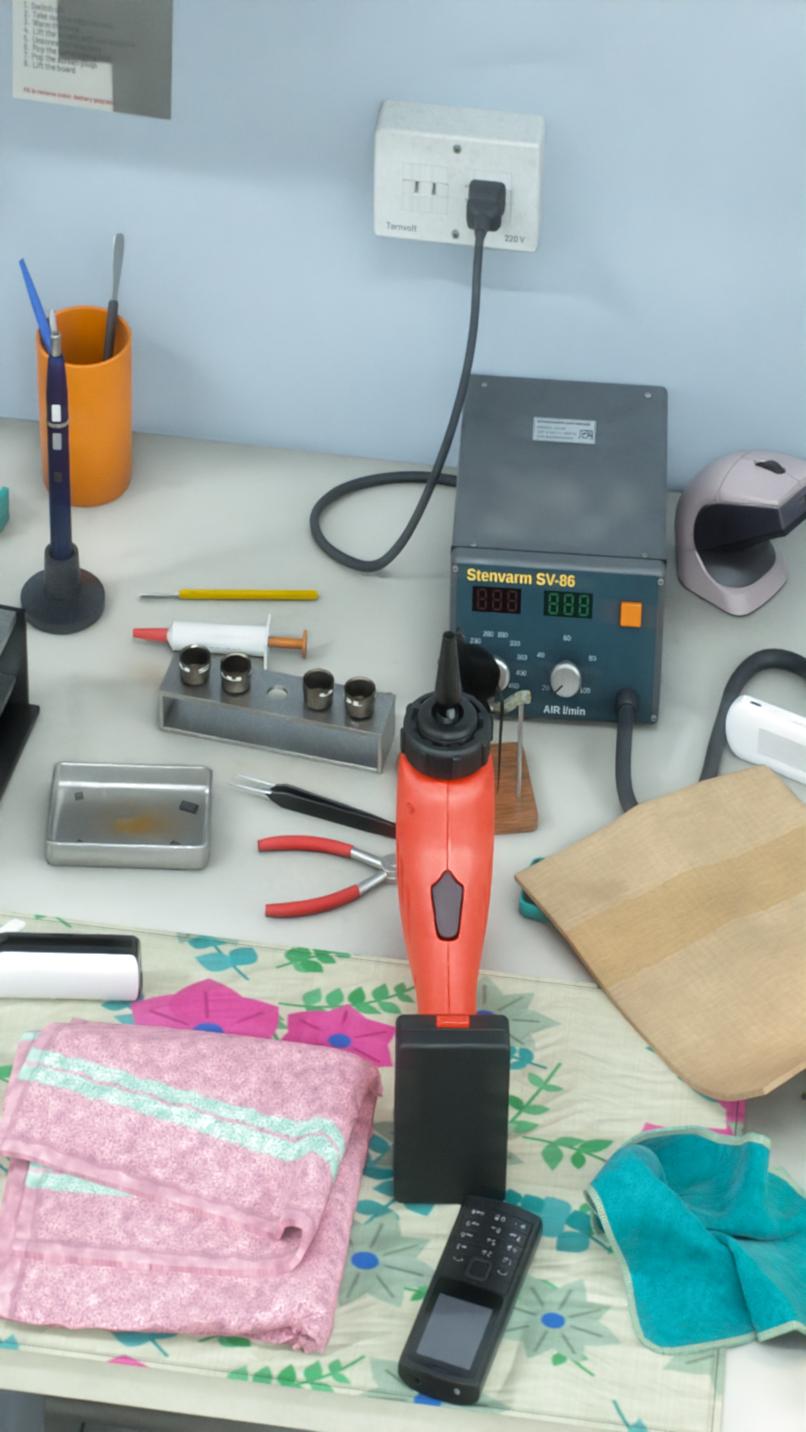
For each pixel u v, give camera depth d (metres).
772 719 2.734
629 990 2.578
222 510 2.959
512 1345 2.358
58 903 2.637
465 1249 2.391
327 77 2.883
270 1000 2.571
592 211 2.902
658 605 2.733
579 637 2.748
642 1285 2.388
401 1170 2.427
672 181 2.882
